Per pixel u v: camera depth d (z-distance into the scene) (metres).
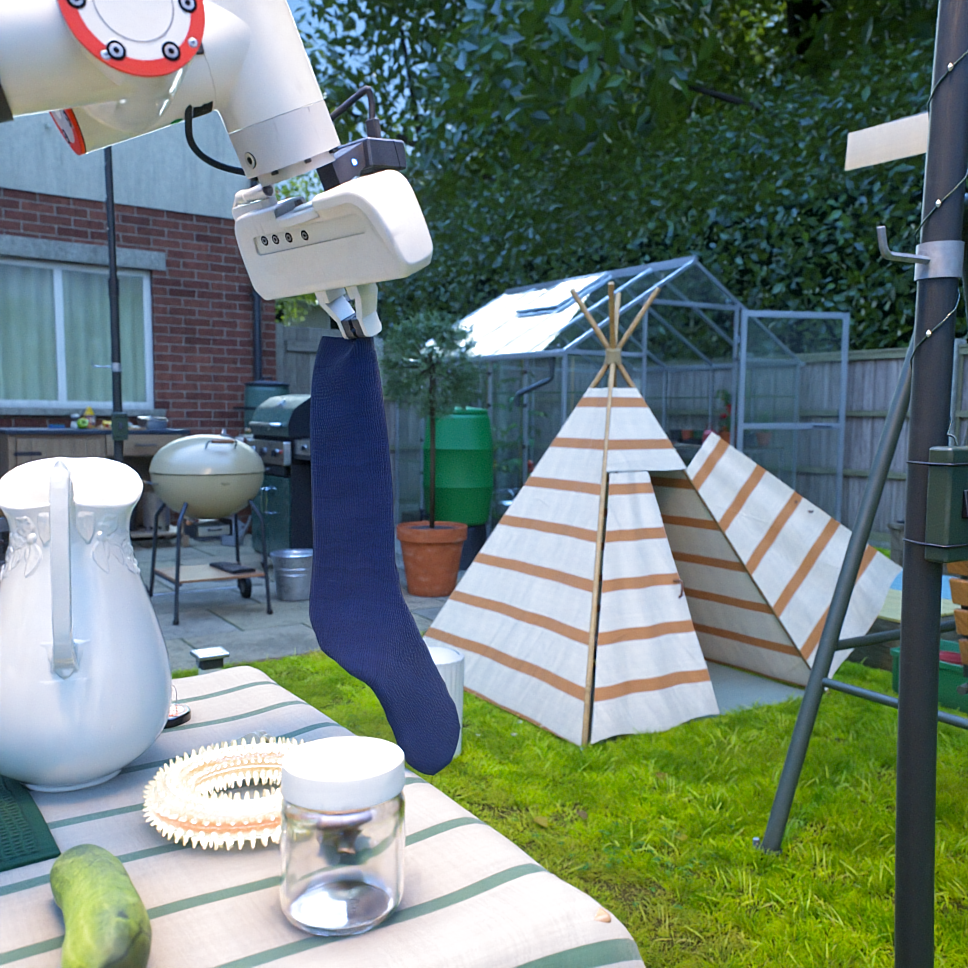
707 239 9.933
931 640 0.884
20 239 7.295
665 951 1.970
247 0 0.706
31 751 0.801
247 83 0.722
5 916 0.649
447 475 6.488
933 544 0.854
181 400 8.001
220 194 8.049
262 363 8.349
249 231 0.832
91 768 0.825
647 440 3.752
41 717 0.797
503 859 0.710
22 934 0.627
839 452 7.739
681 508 3.947
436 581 5.614
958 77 0.845
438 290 14.982
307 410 6.072
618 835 2.453
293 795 0.611
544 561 3.666
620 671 3.285
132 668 0.835
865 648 4.214
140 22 0.580
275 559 5.466
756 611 3.878
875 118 9.341
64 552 0.771
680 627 3.487
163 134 7.780
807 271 9.014
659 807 2.646
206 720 1.030
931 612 0.881
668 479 3.928
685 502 3.912
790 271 9.559
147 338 7.891
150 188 7.752
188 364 8.011
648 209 11.135
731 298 7.464
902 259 0.841
